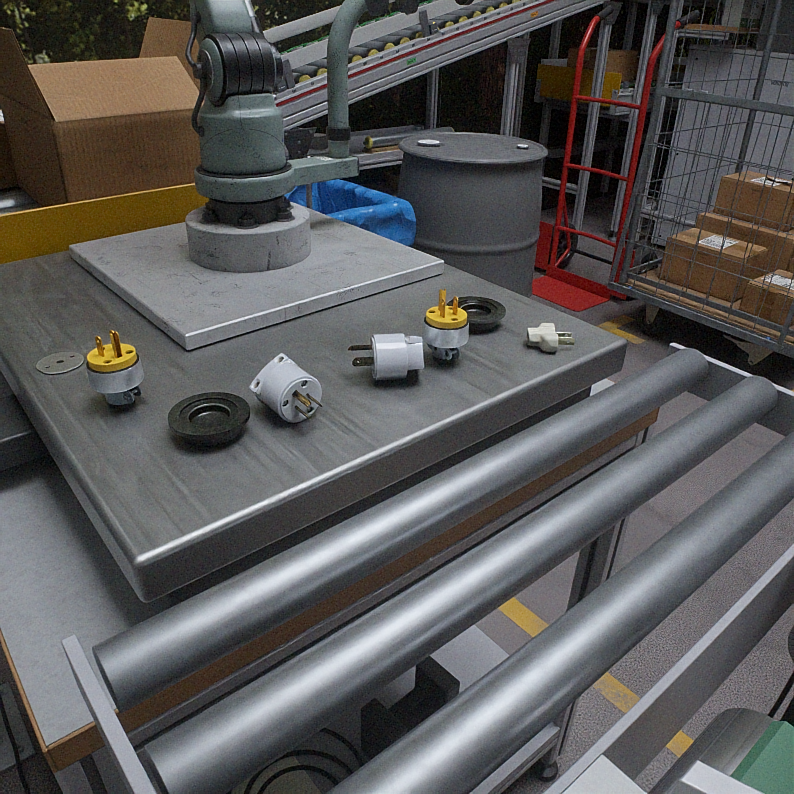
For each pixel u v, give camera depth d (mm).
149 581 399
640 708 355
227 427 483
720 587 1504
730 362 2468
